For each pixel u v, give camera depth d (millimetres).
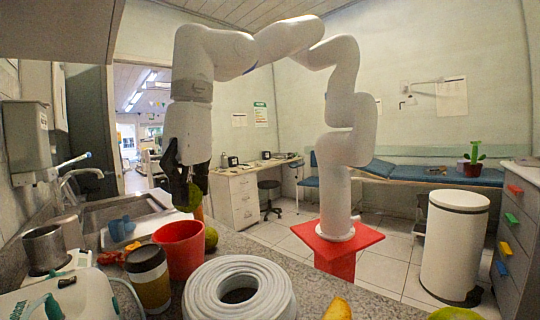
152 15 1882
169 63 2056
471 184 1209
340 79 523
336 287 294
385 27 1996
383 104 2166
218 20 2496
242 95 2867
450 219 928
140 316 248
